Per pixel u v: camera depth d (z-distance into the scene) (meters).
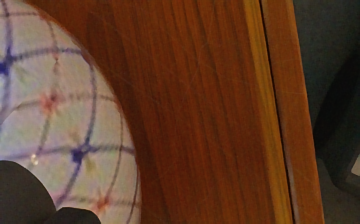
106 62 0.370
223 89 0.371
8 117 0.251
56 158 0.256
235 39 0.367
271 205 0.380
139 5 0.365
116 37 0.368
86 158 0.264
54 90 0.264
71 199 0.257
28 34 0.274
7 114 0.251
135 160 0.299
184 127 0.375
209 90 0.371
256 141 0.375
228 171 0.378
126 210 0.280
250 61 0.368
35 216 0.221
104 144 0.274
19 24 0.276
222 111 0.373
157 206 0.382
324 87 0.930
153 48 0.368
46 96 0.261
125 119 0.303
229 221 0.382
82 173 0.261
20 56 0.263
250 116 0.373
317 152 0.869
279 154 0.376
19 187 0.221
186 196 0.381
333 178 0.792
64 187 0.256
